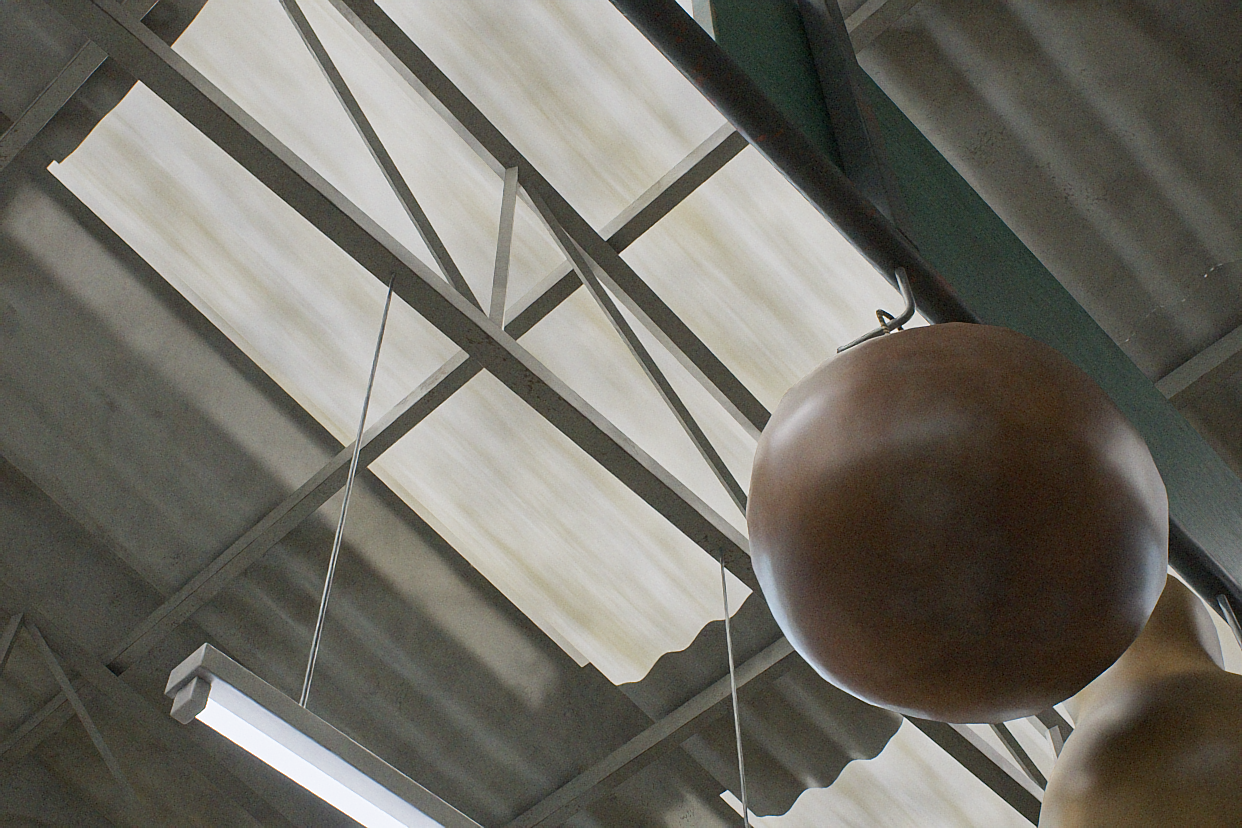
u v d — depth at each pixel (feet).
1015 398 2.268
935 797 15.036
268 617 15.030
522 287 13.747
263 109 12.761
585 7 12.030
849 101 3.643
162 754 15.947
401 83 12.555
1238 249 12.283
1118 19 11.748
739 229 12.755
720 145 12.052
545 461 13.936
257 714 6.404
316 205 9.441
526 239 13.650
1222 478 5.021
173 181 13.118
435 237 10.368
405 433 13.514
